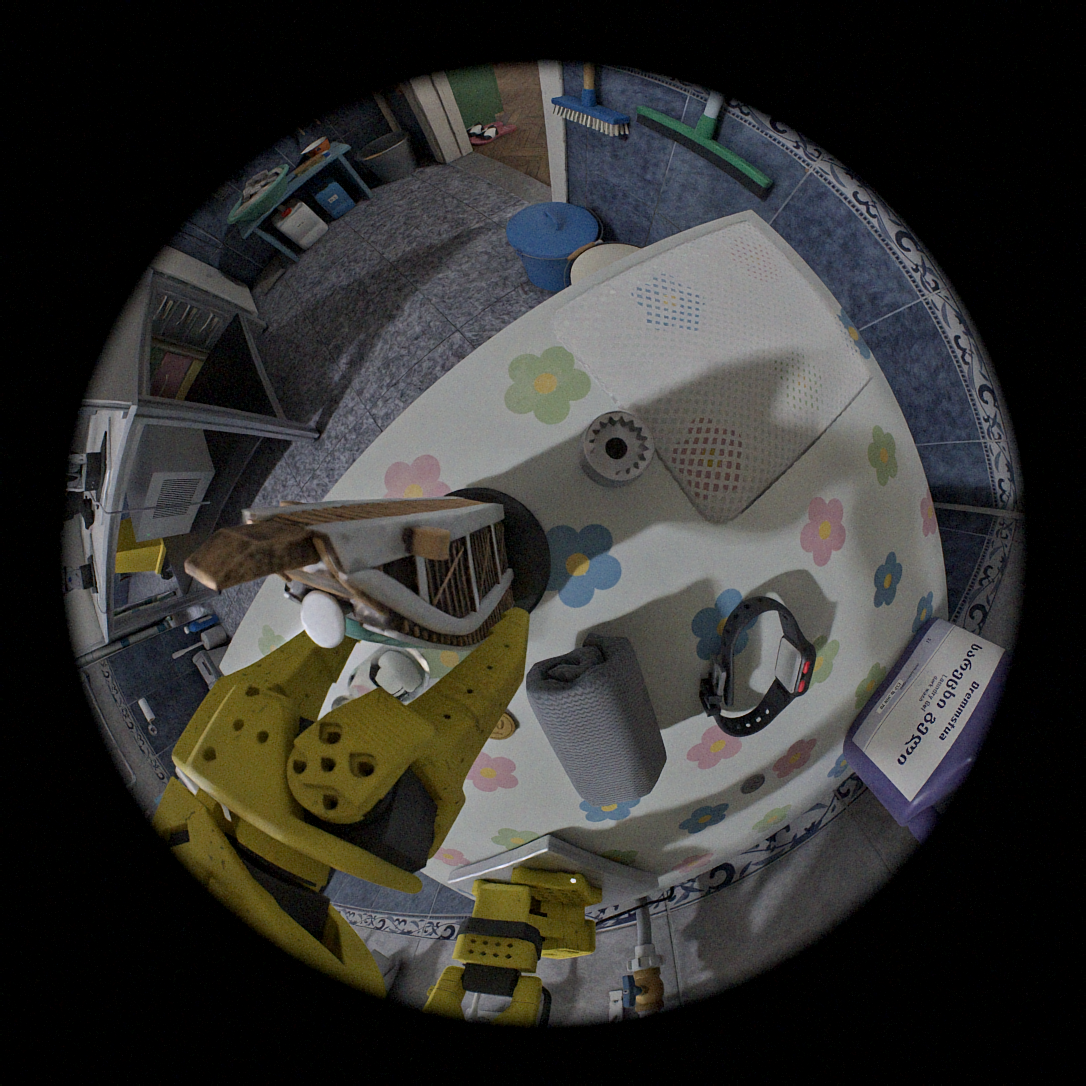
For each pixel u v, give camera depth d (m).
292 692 0.072
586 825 0.197
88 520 0.276
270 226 0.706
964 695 0.073
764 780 0.181
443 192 0.853
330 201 0.736
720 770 0.183
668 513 0.164
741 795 0.186
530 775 0.191
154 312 0.442
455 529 0.083
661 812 0.191
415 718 0.058
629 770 0.130
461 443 0.166
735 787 0.185
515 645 0.097
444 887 0.435
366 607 0.055
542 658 0.178
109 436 0.257
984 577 0.170
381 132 0.550
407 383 0.990
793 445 0.151
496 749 0.189
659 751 0.144
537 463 0.165
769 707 0.157
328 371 0.998
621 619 0.172
